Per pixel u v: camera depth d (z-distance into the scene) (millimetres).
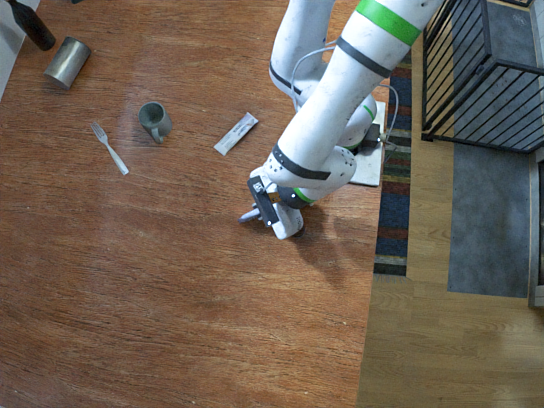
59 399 1065
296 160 822
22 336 1106
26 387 1070
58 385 1075
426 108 1970
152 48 1322
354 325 1116
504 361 1731
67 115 1269
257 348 1104
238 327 1117
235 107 1269
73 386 1075
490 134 1990
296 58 953
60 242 1173
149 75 1298
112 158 1233
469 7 2174
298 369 1090
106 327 1116
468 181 1933
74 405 1062
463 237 1869
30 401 1061
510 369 1721
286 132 833
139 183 1214
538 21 2078
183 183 1213
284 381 1082
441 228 1882
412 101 2033
